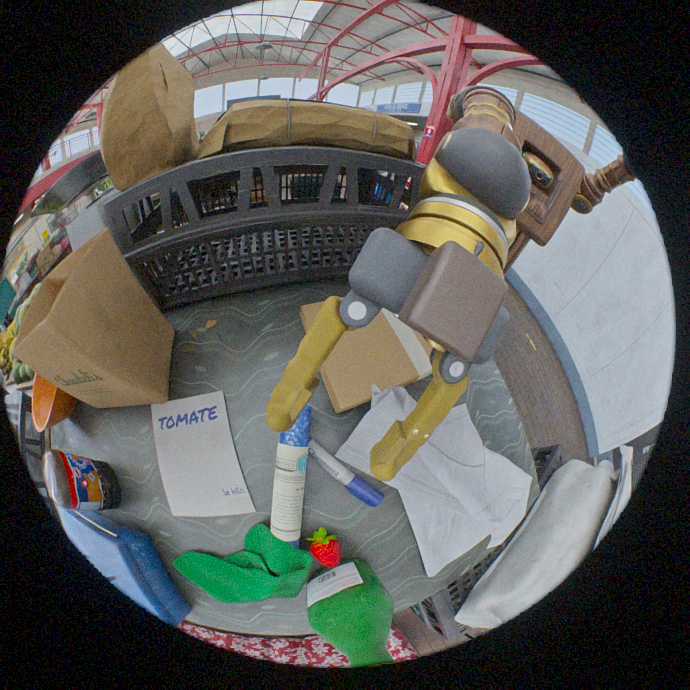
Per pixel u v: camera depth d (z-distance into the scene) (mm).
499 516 128
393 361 246
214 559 78
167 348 217
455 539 119
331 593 57
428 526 137
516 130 145
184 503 119
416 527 136
